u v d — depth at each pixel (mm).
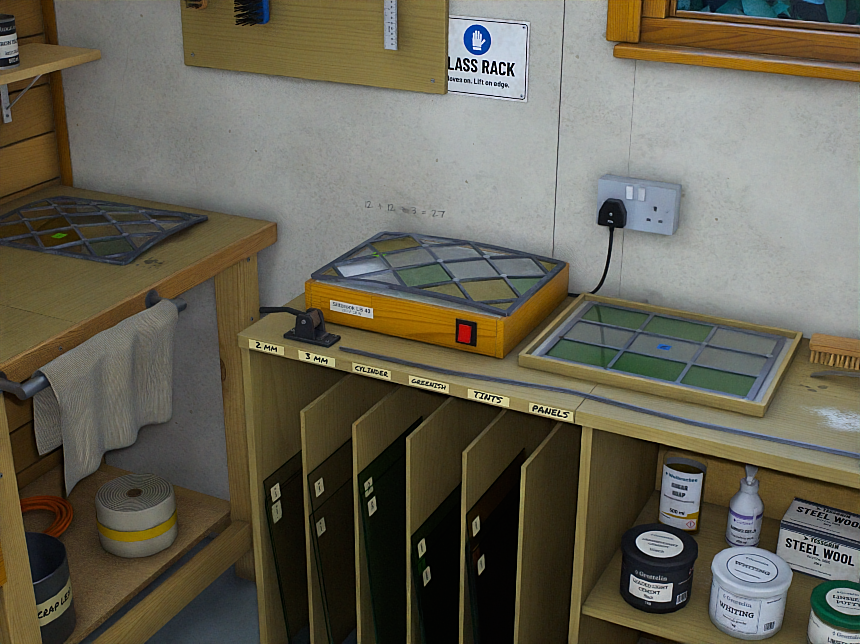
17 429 2912
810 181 2079
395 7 2267
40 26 2732
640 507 2340
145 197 2783
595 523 2055
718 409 1923
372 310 2173
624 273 2302
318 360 2122
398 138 2422
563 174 2287
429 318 2124
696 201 2186
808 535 2126
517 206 2355
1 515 2065
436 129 2376
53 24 2721
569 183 2288
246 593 2875
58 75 2768
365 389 2430
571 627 2092
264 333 2191
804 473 1778
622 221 2199
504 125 2306
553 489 2207
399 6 2297
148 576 2619
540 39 2211
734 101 2090
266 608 2436
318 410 2269
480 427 2432
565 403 1941
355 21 2351
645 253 2268
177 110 2651
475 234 2420
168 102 2654
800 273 2145
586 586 2079
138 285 2270
